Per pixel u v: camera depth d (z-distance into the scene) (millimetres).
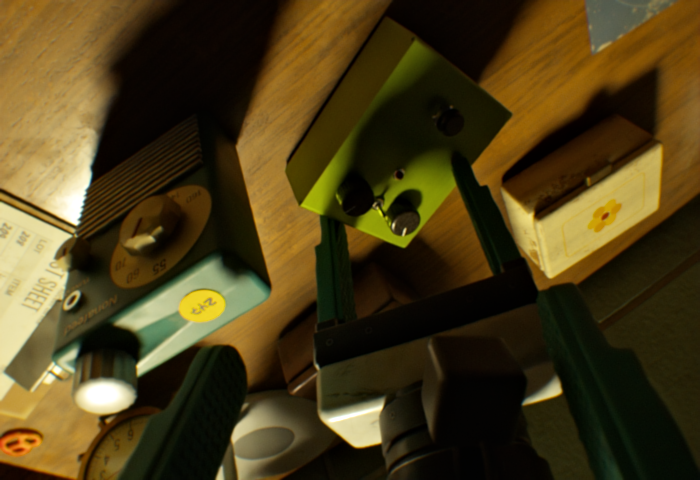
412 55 240
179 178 221
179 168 225
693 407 426
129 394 178
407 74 246
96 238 223
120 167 264
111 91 249
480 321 197
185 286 176
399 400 183
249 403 453
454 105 268
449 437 117
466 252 438
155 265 183
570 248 380
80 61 234
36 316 320
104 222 229
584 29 323
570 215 351
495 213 248
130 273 188
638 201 372
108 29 229
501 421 116
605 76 357
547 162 377
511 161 383
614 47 342
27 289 303
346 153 265
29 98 236
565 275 526
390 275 403
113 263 200
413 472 161
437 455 159
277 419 488
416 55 240
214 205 194
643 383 95
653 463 79
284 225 348
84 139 260
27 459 428
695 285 487
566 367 115
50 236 285
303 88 286
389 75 244
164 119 269
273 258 365
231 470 431
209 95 270
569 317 120
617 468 81
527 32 310
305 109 295
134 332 182
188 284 176
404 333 209
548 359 177
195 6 237
